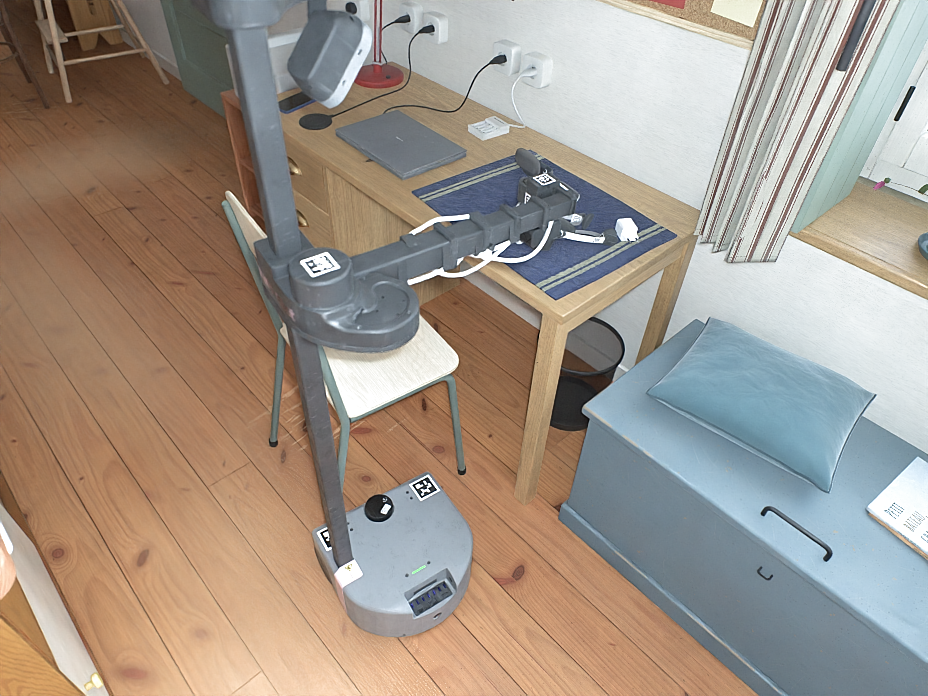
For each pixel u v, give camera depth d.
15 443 1.951
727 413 1.371
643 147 1.731
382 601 1.478
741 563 1.367
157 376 2.167
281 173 0.840
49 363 2.192
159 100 3.688
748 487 1.344
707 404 1.391
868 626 1.162
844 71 1.089
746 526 1.279
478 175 1.721
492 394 2.165
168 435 1.993
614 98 1.728
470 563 1.588
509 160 1.788
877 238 1.473
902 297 1.417
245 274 2.577
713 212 1.452
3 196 2.916
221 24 0.697
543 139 1.896
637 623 1.627
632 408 1.489
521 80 1.939
